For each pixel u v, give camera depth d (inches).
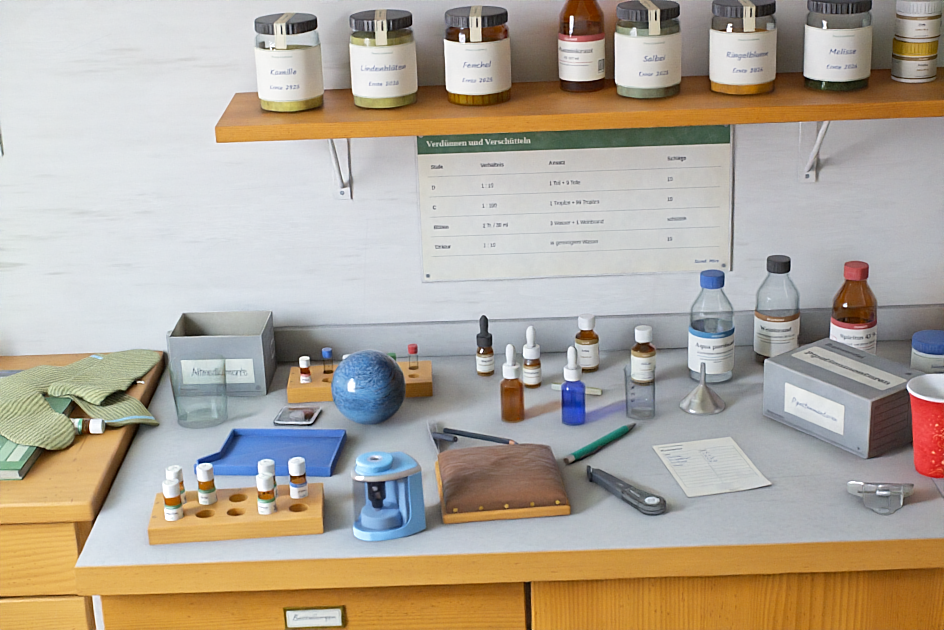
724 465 79.70
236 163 91.28
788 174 91.50
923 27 84.69
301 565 72.63
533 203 91.91
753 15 82.90
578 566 72.65
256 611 74.53
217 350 89.28
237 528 74.26
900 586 74.03
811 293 93.95
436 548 72.99
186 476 80.87
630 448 81.98
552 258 93.03
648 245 92.77
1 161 91.24
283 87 84.08
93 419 84.02
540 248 92.83
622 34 84.04
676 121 82.40
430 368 90.60
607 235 92.56
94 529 75.93
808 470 78.92
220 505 75.84
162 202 92.07
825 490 76.88
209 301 94.12
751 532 73.30
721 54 84.05
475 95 84.32
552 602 74.32
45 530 77.95
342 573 72.77
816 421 81.94
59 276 93.59
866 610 74.46
